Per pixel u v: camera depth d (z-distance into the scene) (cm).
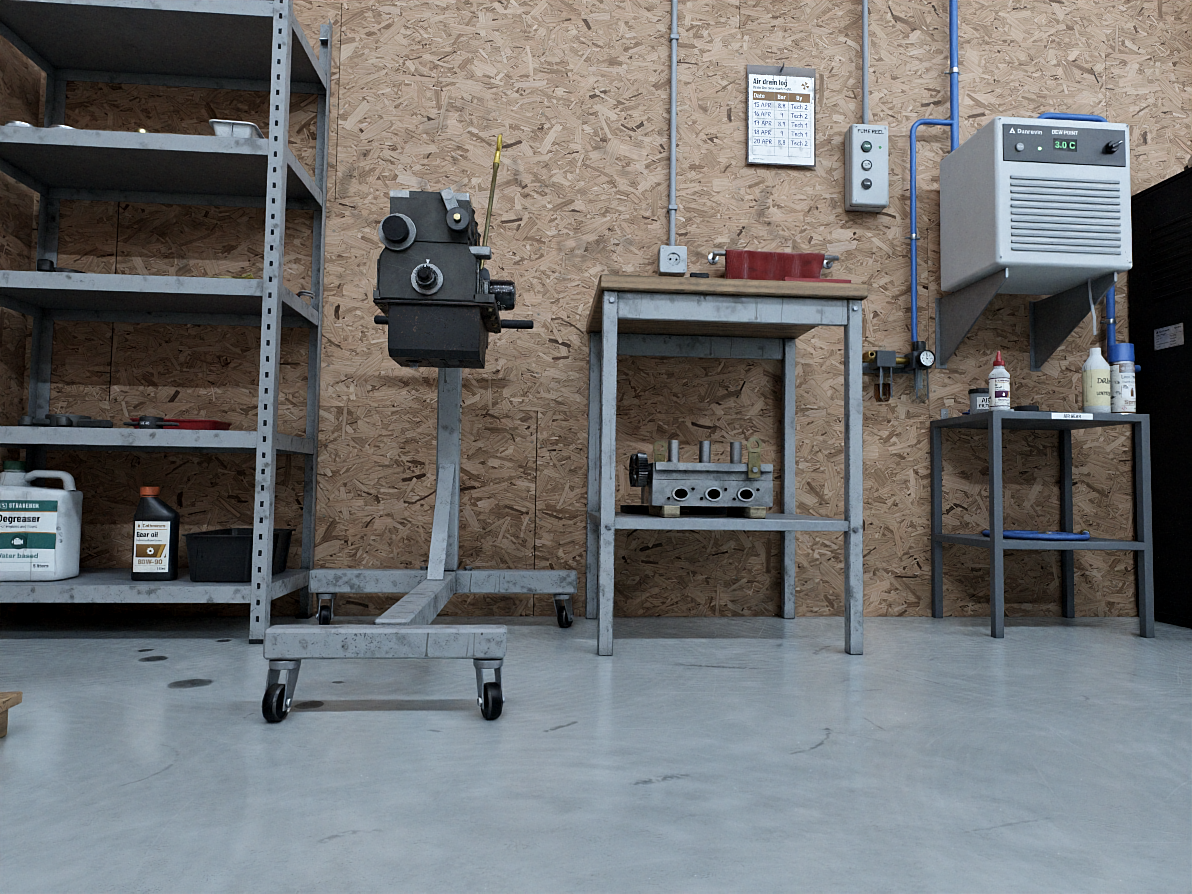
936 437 243.6
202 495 226.9
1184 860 83.3
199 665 165.0
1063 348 252.0
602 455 182.2
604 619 180.2
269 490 189.9
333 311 232.9
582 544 235.5
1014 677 164.8
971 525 246.2
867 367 245.5
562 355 238.0
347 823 89.4
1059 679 163.6
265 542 189.2
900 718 133.8
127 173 215.8
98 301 215.3
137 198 228.9
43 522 190.9
